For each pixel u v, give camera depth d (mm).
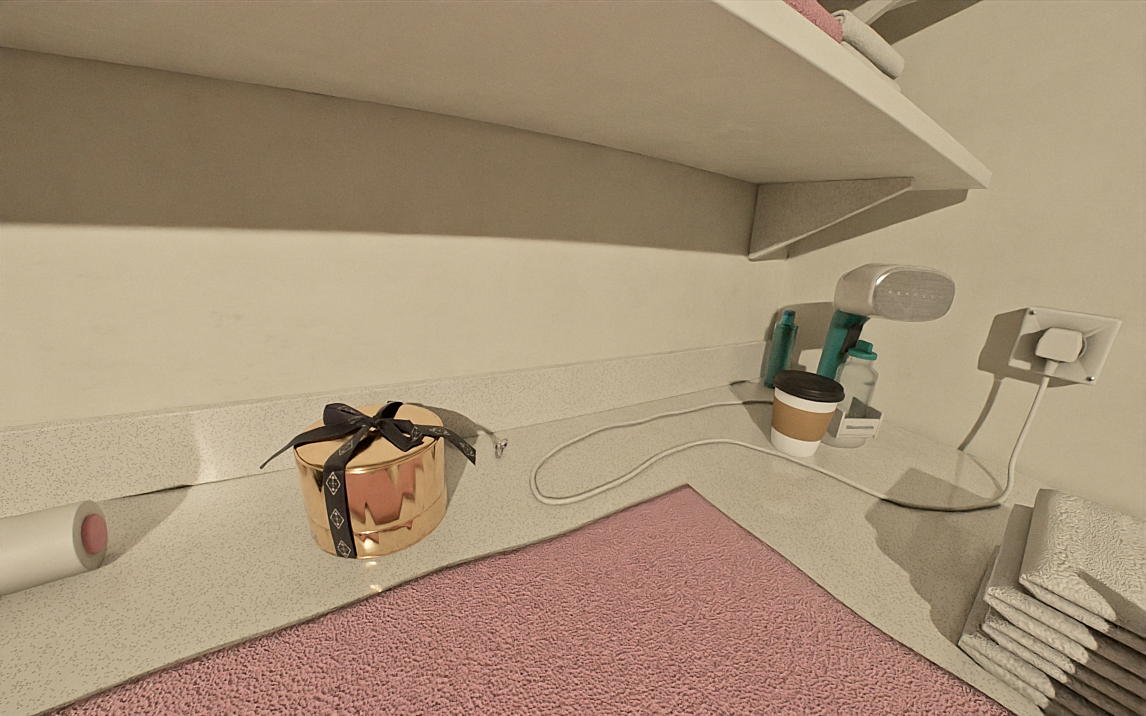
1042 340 401
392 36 218
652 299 596
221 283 324
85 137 253
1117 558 201
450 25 205
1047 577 192
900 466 467
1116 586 182
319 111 327
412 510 295
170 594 232
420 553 295
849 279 465
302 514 321
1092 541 217
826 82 236
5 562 201
